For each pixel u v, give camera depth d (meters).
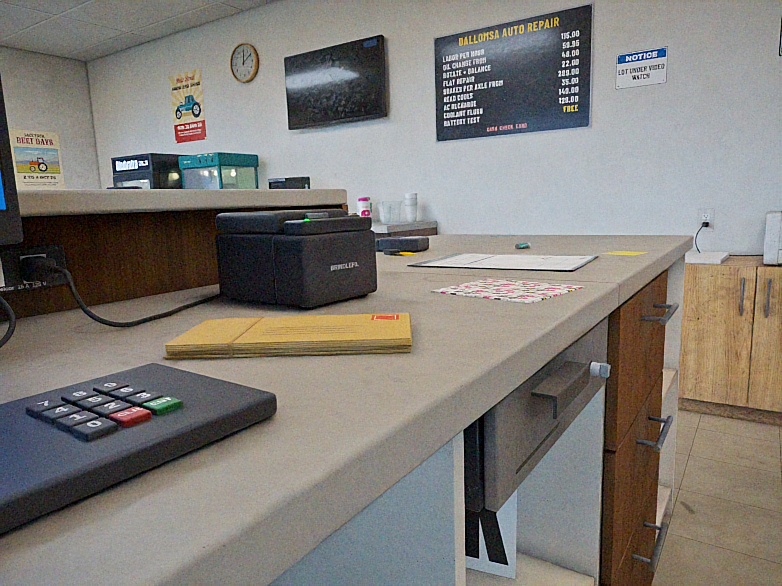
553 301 0.702
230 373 0.446
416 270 1.059
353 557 0.523
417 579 0.483
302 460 0.290
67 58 5.599
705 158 2.815
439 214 3.717
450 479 0.447
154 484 0.270
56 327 0.648
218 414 0.314
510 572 0.926
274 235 0.717
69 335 0.604
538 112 3.239
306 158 4.291
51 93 5.495
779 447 2.263
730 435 2.389
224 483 0.269
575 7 3.039
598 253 1.249
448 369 0.437
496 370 0.453
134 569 0.207
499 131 3.388
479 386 0.427
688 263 2.560
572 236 1.785
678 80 2.829
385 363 0.459
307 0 4.053
